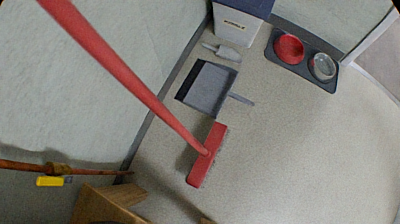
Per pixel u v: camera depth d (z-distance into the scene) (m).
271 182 0.860
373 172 0.840
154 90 0.812
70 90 0.355
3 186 0.219
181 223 0.824
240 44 1.011
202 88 0.965
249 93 0.961
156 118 0.939
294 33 1.028
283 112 0.936
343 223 0.783
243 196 0.849
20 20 0.166
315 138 0.902
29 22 0.185
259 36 1.041
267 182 0.861
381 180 0.822
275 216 0.821
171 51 0.788
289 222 0.809
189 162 0.890
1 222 0.205
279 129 0.917
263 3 0.743
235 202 0.844
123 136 0.711
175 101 0.956
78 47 0.322
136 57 0.558
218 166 0.884
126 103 0.630
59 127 0.361
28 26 0.187
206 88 0.965
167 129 0.926
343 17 0.710
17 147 0.249
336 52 0.953
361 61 1.015
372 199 0.799
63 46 0.283
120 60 0.231
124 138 0.727
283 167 0.875
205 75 0.981
